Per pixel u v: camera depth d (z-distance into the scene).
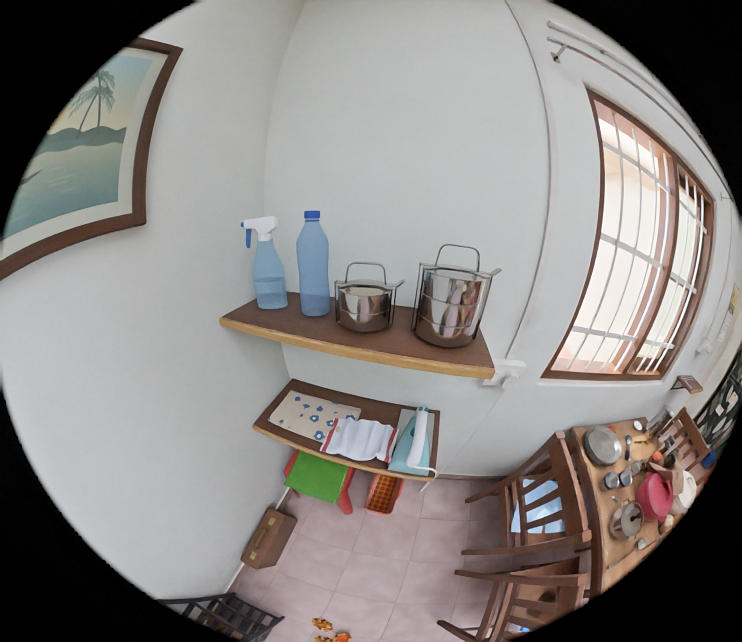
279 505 0.706
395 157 0.394
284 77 0.297
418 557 0.491
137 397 0.222
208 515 0.293
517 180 0.341
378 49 0.217
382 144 0.384
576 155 0.246
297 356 0.762
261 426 0.583
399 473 0.472
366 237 0.503
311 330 0.418
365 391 0.751
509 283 0.456
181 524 0.181
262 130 0.387
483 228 0.419
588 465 0.359
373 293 0.383
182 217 0.292
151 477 0.184
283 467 0.794
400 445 0.503
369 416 0.679
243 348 0.561
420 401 0.707
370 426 0.614
